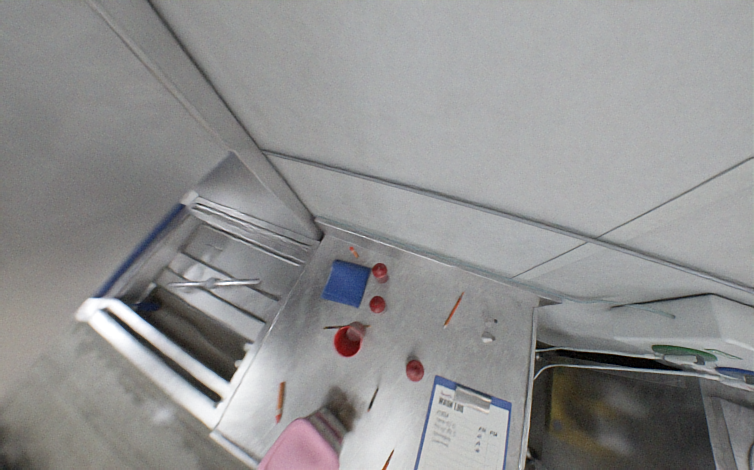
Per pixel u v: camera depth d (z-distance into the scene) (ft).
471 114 0.698
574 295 1.623
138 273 2.523
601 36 0.413
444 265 1.959
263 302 2.512
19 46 0.461
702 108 0.430
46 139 0.557
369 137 0.973
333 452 1.240
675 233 0.759
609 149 0.612
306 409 1.726
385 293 2.201
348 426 1.656
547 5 0.408
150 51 0.755
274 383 1.831
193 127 0.966
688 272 0.842
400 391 1.766
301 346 1.980
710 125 0.448
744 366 0.973
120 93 0.689
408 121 0.818
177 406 3.997
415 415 1.676
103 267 0.787
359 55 0.658
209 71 0.946
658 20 0.352
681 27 0.345
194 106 0.980
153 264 2.657
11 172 0.512
